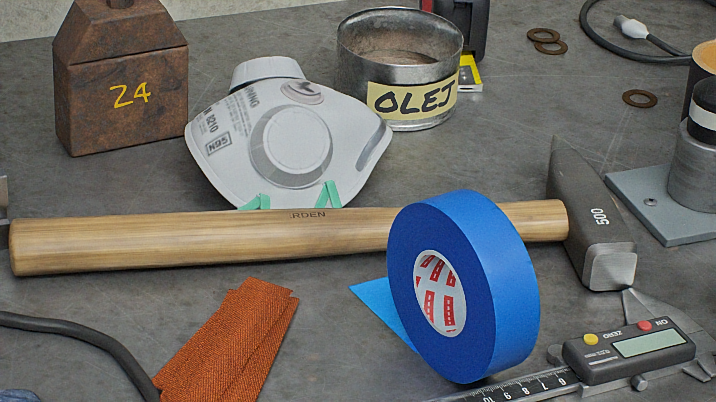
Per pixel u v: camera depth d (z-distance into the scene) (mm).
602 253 872
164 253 866
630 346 823
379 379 815
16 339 824
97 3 942
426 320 818
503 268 768
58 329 826
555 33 1130
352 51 1052
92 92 947
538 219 903
